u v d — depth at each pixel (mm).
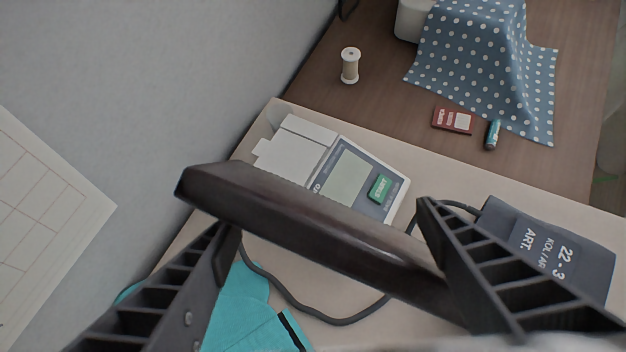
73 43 294
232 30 475
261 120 574
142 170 418
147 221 459
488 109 610
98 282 419
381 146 540
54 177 321
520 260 95
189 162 494
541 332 77
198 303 106
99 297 429
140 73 366
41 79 282
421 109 619
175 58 401
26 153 291
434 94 632
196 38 420
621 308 421
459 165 519
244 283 453
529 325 76
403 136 595
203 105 477
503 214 440
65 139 318
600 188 1364
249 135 562
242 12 481
